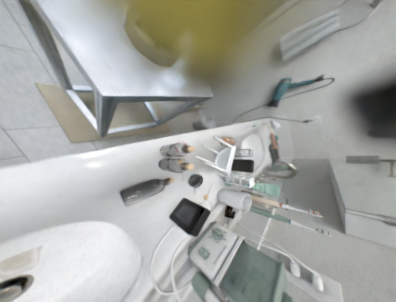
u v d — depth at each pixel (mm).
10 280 213
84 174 175
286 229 408
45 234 242
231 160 345
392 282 244
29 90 654
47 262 243
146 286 221
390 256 284
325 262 299
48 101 691
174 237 270
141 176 231
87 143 801
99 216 183
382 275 257
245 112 1058
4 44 611
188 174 313
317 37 634
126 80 299
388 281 247
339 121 768
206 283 222
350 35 614
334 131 803
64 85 615
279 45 803
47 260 243
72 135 748
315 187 593
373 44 583
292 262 281
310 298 247
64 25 230
